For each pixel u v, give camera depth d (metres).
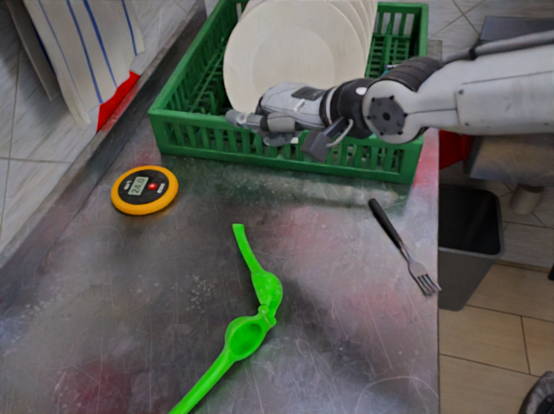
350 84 0.536
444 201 1.620
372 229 0.805
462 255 1.414
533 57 0.384
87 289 0.746
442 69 0.441
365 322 0.689
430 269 0.748
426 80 0.469
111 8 0.764
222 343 0.675
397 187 0.870
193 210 0.849
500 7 1.173
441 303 1.644
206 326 0.694
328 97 0.553
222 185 0.890
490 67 0.407
